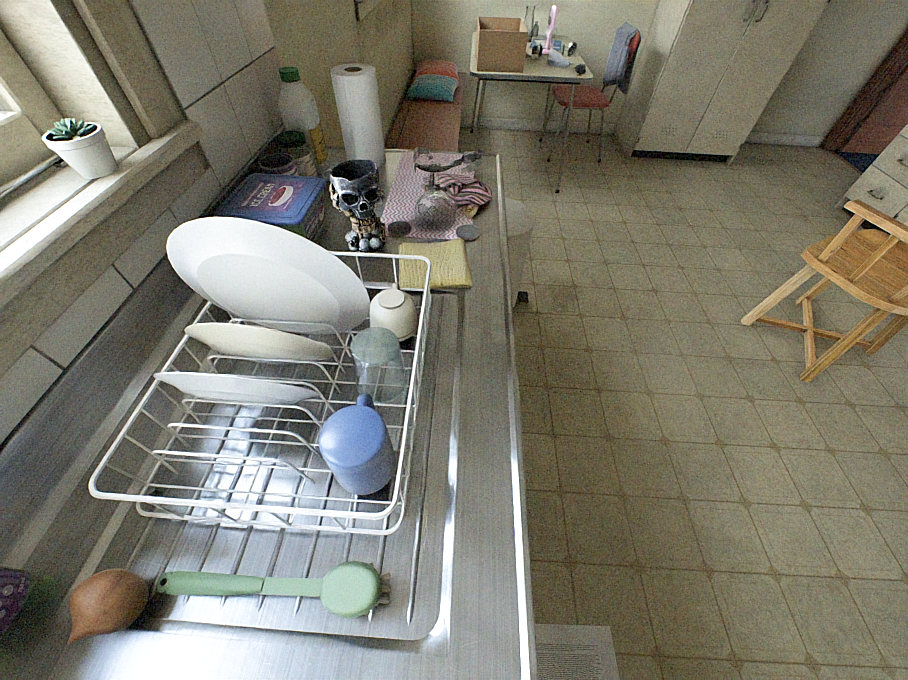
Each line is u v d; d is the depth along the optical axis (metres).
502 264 0.768
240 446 0.511
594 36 2.889
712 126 2.853
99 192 0.473
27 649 0.363
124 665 0.358
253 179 0.774
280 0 0.940
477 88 3.076
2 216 0.435
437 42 2.981
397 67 2.461
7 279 0.373
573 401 1.591
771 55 2.482
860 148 3.275
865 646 1.069
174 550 0.428
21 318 0.407
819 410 1.585
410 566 0.424
